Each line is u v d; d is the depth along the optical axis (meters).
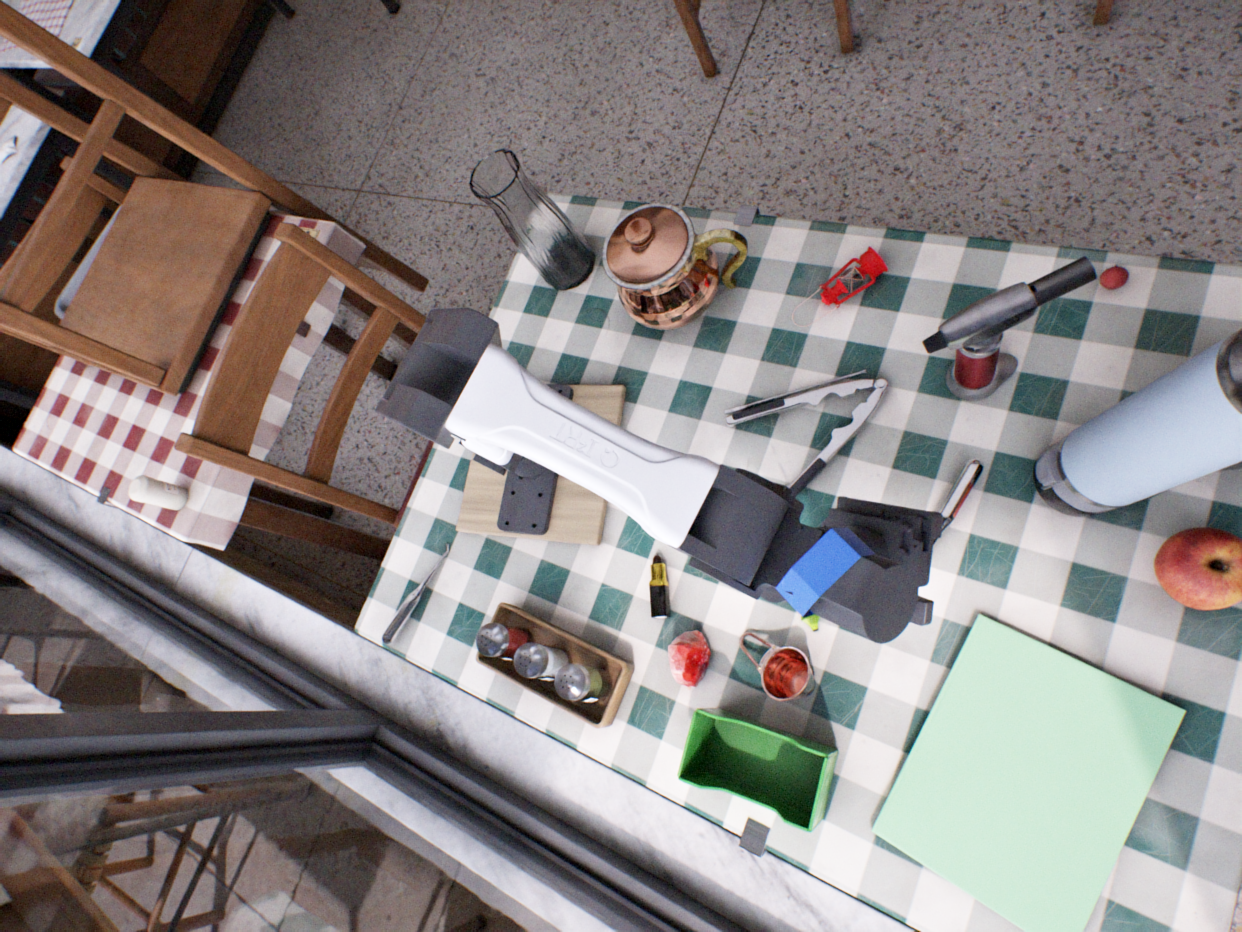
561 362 0.977
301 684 1.237
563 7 2.311
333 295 1.288
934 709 0.681
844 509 0.652
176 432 1.255
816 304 0.857
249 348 1.142
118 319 1.336
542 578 0.894
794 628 0.761
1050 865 0.614
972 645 0.684
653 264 0.805
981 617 0.688
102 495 1.283
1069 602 0.672
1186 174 1.446
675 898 0.922
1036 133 1.590
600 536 0.874
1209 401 0.484
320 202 2.510
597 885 0.940
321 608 1.780
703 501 0.517
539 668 0.777
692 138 1.957
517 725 1.115
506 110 2.276
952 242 0.814
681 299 0.844
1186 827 0.595
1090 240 1.481
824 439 0.806
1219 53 1.488
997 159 1.607
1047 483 0.664
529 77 2.279
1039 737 0.643
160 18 2.616
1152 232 1.440
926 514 0.575
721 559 0.494
